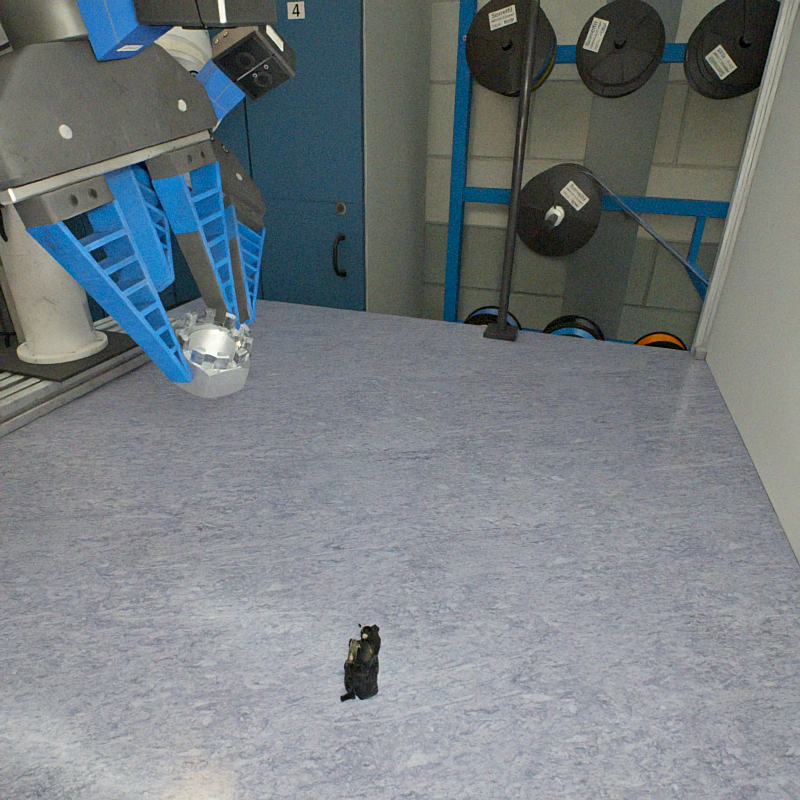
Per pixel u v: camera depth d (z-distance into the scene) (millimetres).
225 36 361
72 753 337
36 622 427
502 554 508
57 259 251
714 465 649
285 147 1259
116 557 495
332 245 1324
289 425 722
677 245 1524
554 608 450
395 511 563
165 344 291
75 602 447
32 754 335
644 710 370
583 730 357
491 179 1621
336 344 995
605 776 330
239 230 402
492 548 515
